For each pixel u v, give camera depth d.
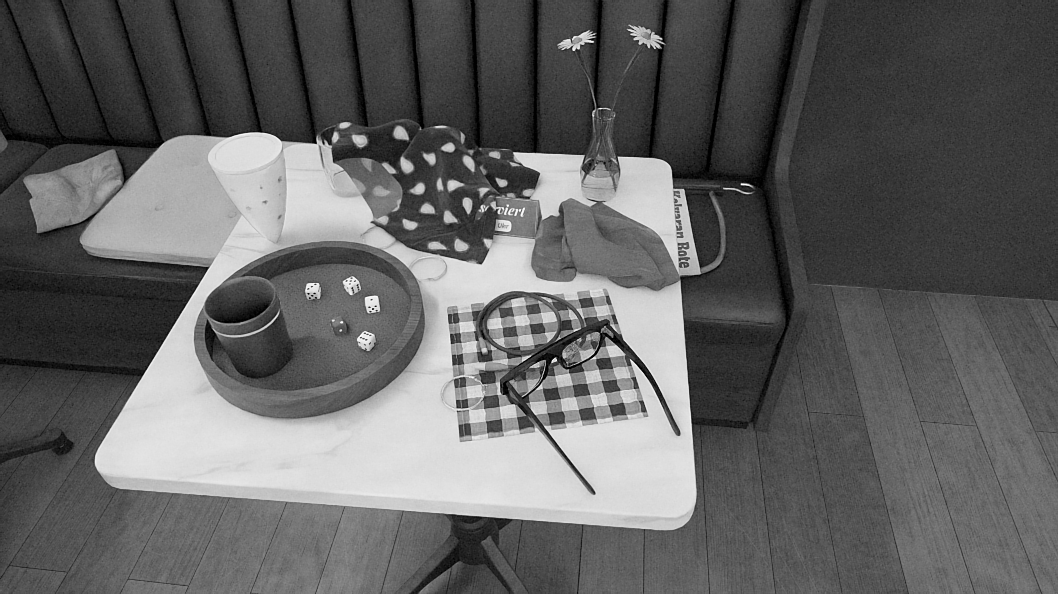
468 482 0.730
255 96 1.641
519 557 1.452
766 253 1.413
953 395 1.730
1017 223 1.799
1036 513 1.508
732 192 1.548
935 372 1.781
